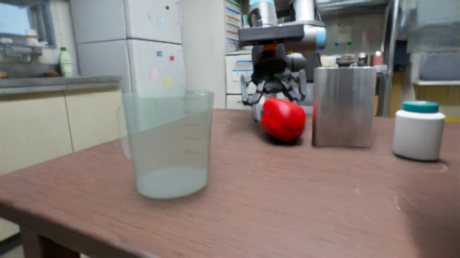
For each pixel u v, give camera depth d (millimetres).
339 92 386
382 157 347
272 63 500
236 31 2146
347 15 1890
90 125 1461
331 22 1946
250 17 513
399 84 1787
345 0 1540
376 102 1557
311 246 178
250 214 219
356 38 1892
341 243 180
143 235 194
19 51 1496
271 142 430
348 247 176
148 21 1708
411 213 215
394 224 201
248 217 215
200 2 1983
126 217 218
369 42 1861
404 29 1714
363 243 180
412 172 297
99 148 416
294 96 479
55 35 1737
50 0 1700
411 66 1777
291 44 610
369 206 227
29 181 296
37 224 231
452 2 1629
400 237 186
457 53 1638
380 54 1640
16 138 1141
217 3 1923
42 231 229
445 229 195
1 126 1091
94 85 1433
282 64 509
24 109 1161
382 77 1832
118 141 455
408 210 220
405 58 1671
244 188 267
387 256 167
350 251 172
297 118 405
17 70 1540
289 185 271
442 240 183
